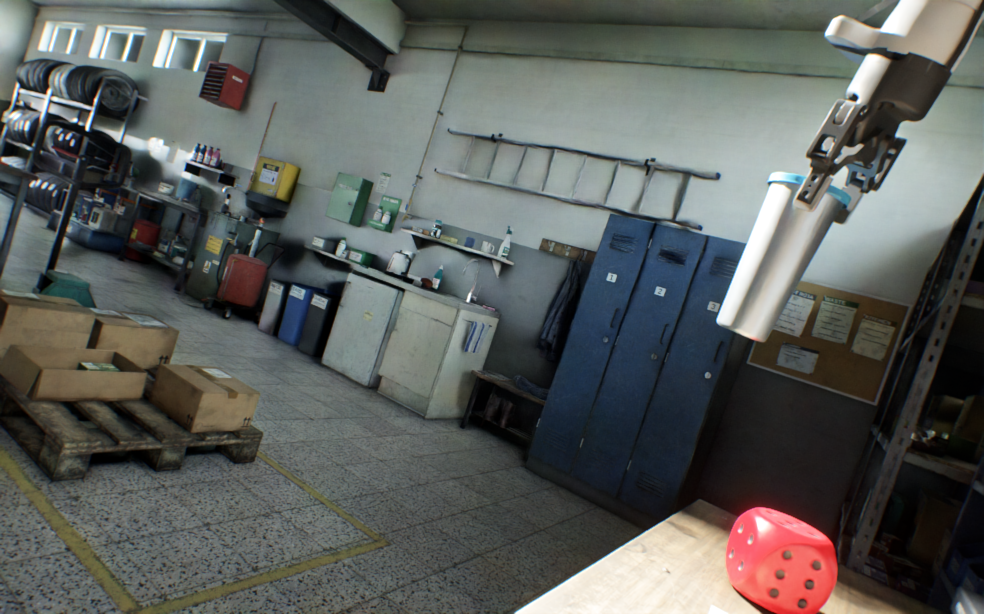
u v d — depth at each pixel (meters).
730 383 3.727
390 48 5.748
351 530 2.359
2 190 9.137
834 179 3.700
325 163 6.179
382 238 5.615
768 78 3.990
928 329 2.254
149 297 5.446
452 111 5.384
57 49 10.506
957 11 0.524
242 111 7.073
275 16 6.900
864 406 3.456
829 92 3.784
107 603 1.547
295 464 2.815
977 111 3.371
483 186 5.089
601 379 3.760
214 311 5.789
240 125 7.055
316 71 6.462
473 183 5.149
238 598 1.735
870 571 1.843
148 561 1.767
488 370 4.683
